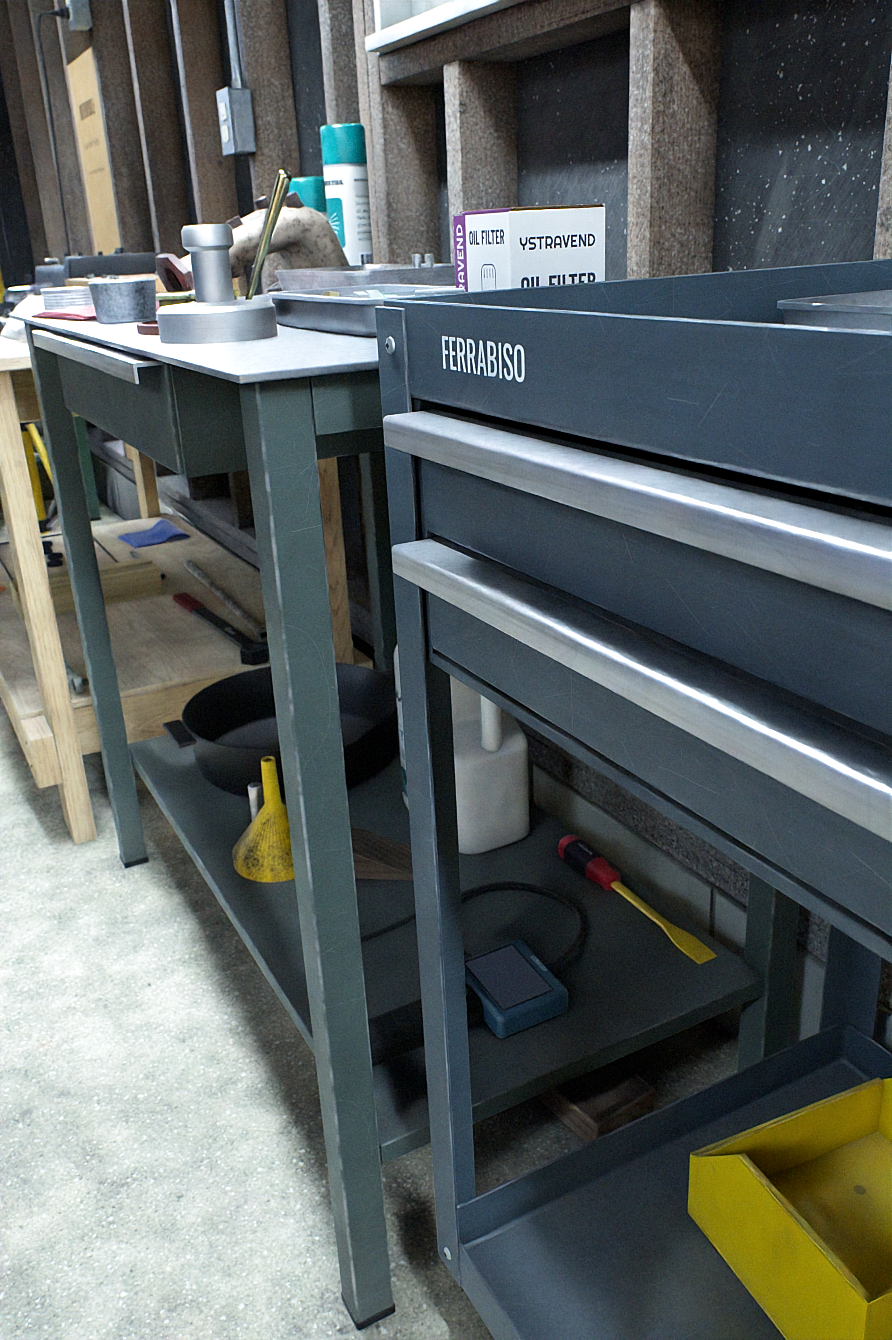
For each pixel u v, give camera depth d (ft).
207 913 5.421
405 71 5.070
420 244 5.645
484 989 3.585
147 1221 3.724
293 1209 3.741
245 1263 3.552
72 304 4.689
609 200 4.427
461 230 2.685
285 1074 4.349
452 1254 2.912
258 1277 3.502
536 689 1.892
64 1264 3.582
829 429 1.189
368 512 5.947
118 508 13.419
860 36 3.254
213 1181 3.869
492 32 4.399
